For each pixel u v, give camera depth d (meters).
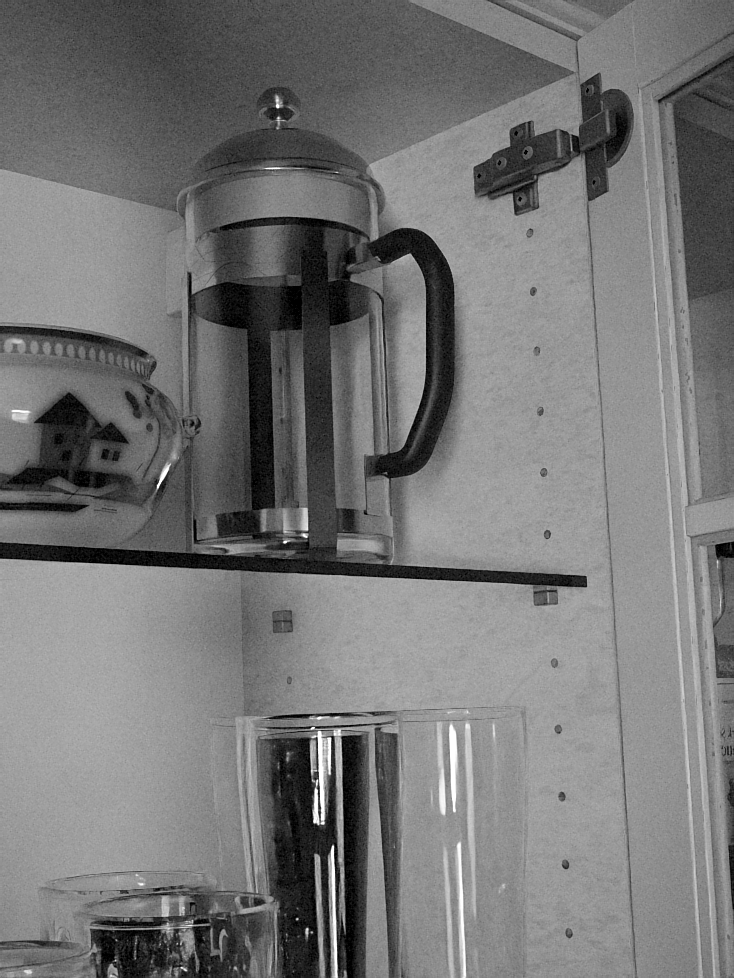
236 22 0.659
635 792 0.660
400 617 0.790
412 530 0.788
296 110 0.716
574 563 0.702
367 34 0.676
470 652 0.749
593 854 0.679
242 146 0.673
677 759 0.635
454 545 0.763
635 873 0.658
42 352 0.537
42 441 0.522
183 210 0.711
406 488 0.794
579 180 0.718
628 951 0.660
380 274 0.696
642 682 0.659
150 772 0.834
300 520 0.641
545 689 0.709
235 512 0.646
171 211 0.902
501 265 0.753
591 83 0.709
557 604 0.708
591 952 0.676
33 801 0.781
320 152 0.674
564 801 0.695
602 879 0.674
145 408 0.552
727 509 0.615
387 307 0.817
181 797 0.846
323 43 0.683
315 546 0.639
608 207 0.696
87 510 0.542
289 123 0.723
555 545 0.712
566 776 0.695
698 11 0.642
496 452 0.746
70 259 0.846
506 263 0.751
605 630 0.685
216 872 0.856
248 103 0.748
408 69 0.715
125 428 0.541
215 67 0.704
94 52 0.683
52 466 0.527
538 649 0.715
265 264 0.659
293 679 0.853
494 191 0.753
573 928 0.685
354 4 0.646
